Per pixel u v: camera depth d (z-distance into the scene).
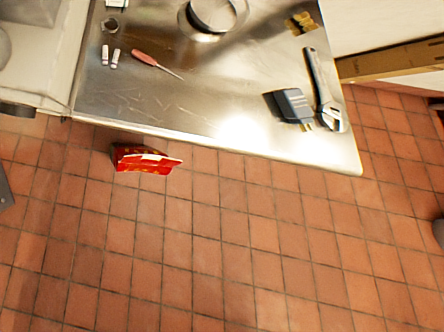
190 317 0.961
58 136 1.245
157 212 1.108
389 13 0.728
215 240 1.065
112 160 1.096
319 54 0.493
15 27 0.273
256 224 1.090
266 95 0.457
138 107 0.447
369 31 0.839
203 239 1.067
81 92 0.458
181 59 0.487
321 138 0.425
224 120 0.437
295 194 1.140
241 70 0.478
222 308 0.972
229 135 0.426
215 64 0.483
